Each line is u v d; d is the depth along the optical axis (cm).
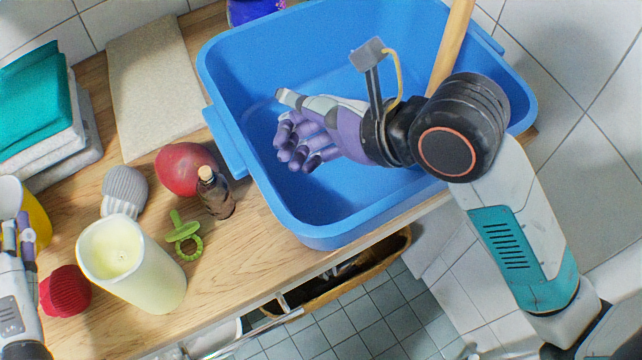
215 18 74.0
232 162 42.5
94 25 65.5
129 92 63.9
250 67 57.5
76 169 56.0
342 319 134.2
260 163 58.1
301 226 39.2
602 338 29.4
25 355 28.9
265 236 53.4
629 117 44.8
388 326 133.1
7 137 43.0
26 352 29.2
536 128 63.1
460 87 31.4
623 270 55.0
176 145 52.3
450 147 30.3
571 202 62.0
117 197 50.2
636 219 49.5
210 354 52.9
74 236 52.4
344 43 63.5
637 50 39.3
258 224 54.2
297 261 51.9
